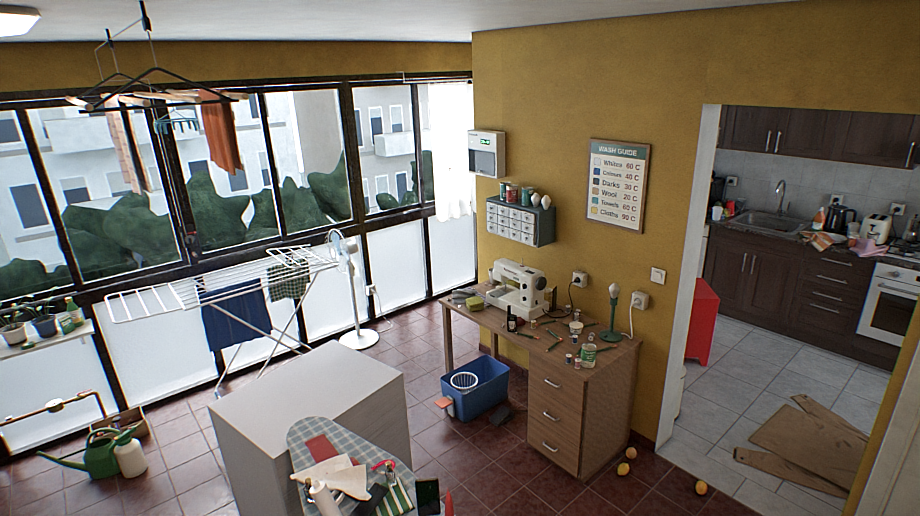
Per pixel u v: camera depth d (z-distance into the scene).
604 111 2.612
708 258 4.423
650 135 2.448
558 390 2.642
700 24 2.128
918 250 3.453
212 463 2.954
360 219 4.222
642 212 2.584
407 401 3.485
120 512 2.615
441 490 2.735
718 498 2.624
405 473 1.727
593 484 2.745
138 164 1.952
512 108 3.110
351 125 3.941
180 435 3.190
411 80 4.247
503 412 3.268
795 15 1.854
